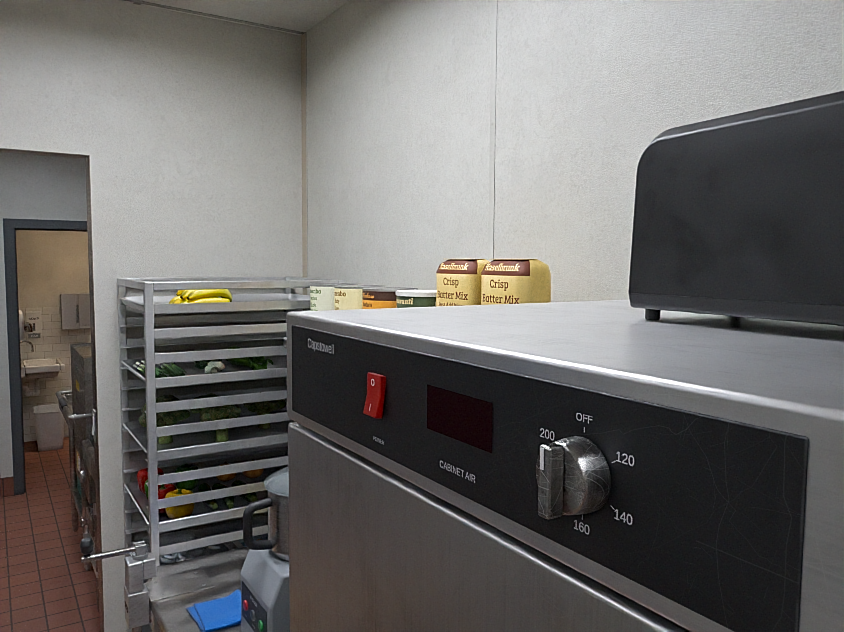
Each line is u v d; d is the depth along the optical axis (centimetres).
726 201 55.8
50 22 232.2
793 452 26.8
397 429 53.1
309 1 242.5
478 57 180.3
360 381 58.1
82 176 540.4
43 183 526.5
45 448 653.2
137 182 250.3
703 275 57.7
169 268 258.4
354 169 243.1
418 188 207.6
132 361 248.7
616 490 34.5
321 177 267.2
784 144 51.4
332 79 255.6
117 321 250.0
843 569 25.5
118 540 255.5
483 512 44.3
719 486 29.6
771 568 27.7
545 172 160.3
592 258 148.8
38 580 390.9
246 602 166.6
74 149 238.7
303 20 261.8
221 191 266.6
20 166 517.7
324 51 260.6
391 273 223.4
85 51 238.4
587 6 147.4
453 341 47.0
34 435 689.9
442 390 47.4
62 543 441.9
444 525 48.2
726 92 120.6
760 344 46.1
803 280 49.8
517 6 166.5
